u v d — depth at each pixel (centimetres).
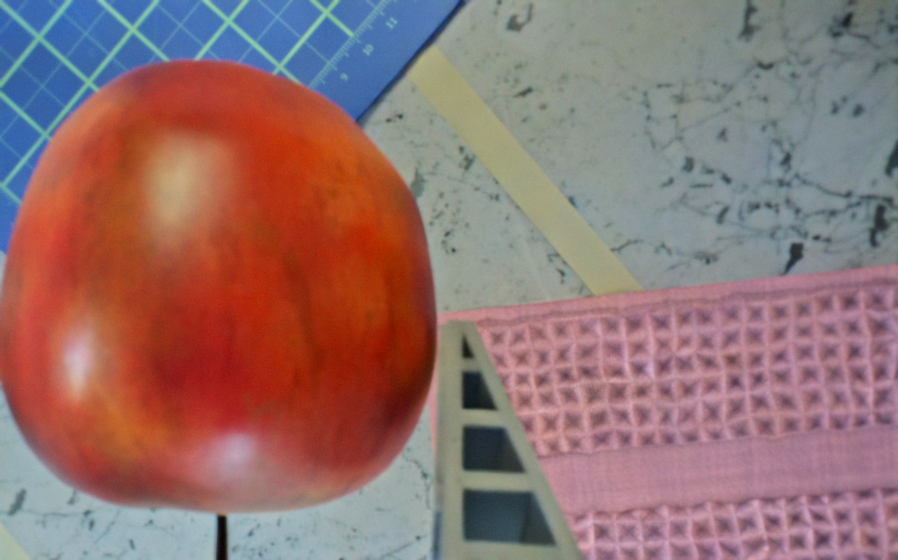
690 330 27.7
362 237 10.7
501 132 28.3
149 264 9.6
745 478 27.7
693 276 27.9
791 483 27.5
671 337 27.7
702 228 27.8
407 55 28.2
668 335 27.7
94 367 9.6
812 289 27.3
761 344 27.5
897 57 27.1
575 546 8.9
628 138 27.9
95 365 9.6
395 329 11.0
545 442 28.2
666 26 27.7
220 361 9.6
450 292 28.6
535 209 28.2
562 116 28.1
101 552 30.1
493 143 28.3
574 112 28.0
